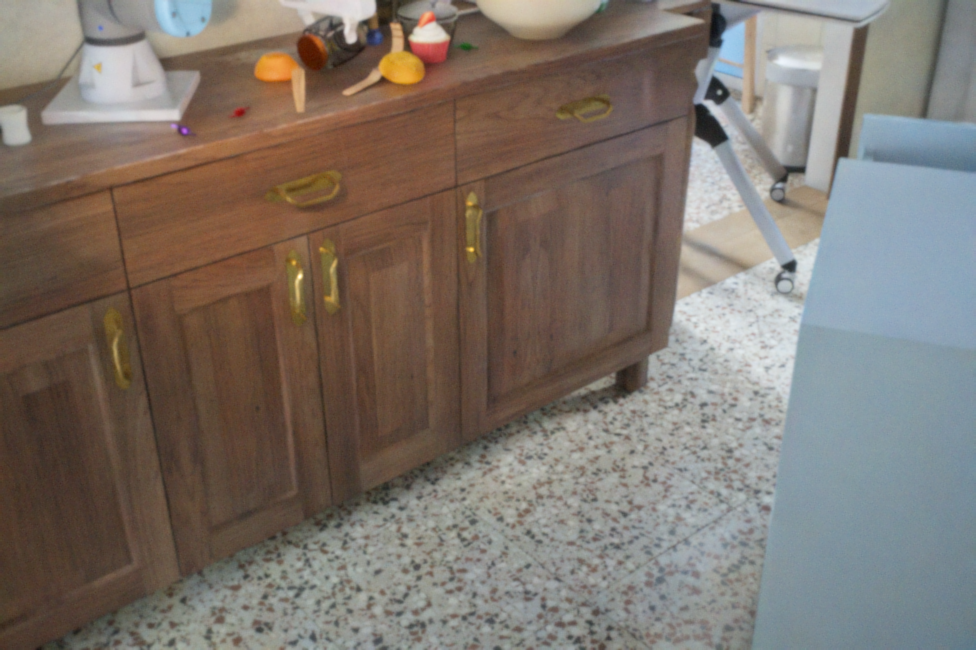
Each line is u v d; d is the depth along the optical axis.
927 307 1.387
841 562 1.496
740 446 2.390
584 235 2.190
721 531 2.147
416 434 2.104
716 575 2.039
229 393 1.782
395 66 1.801
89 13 1.638
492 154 1.952
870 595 1.504
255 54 1.970
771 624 1.585
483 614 1.956
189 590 2.013
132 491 1.732
